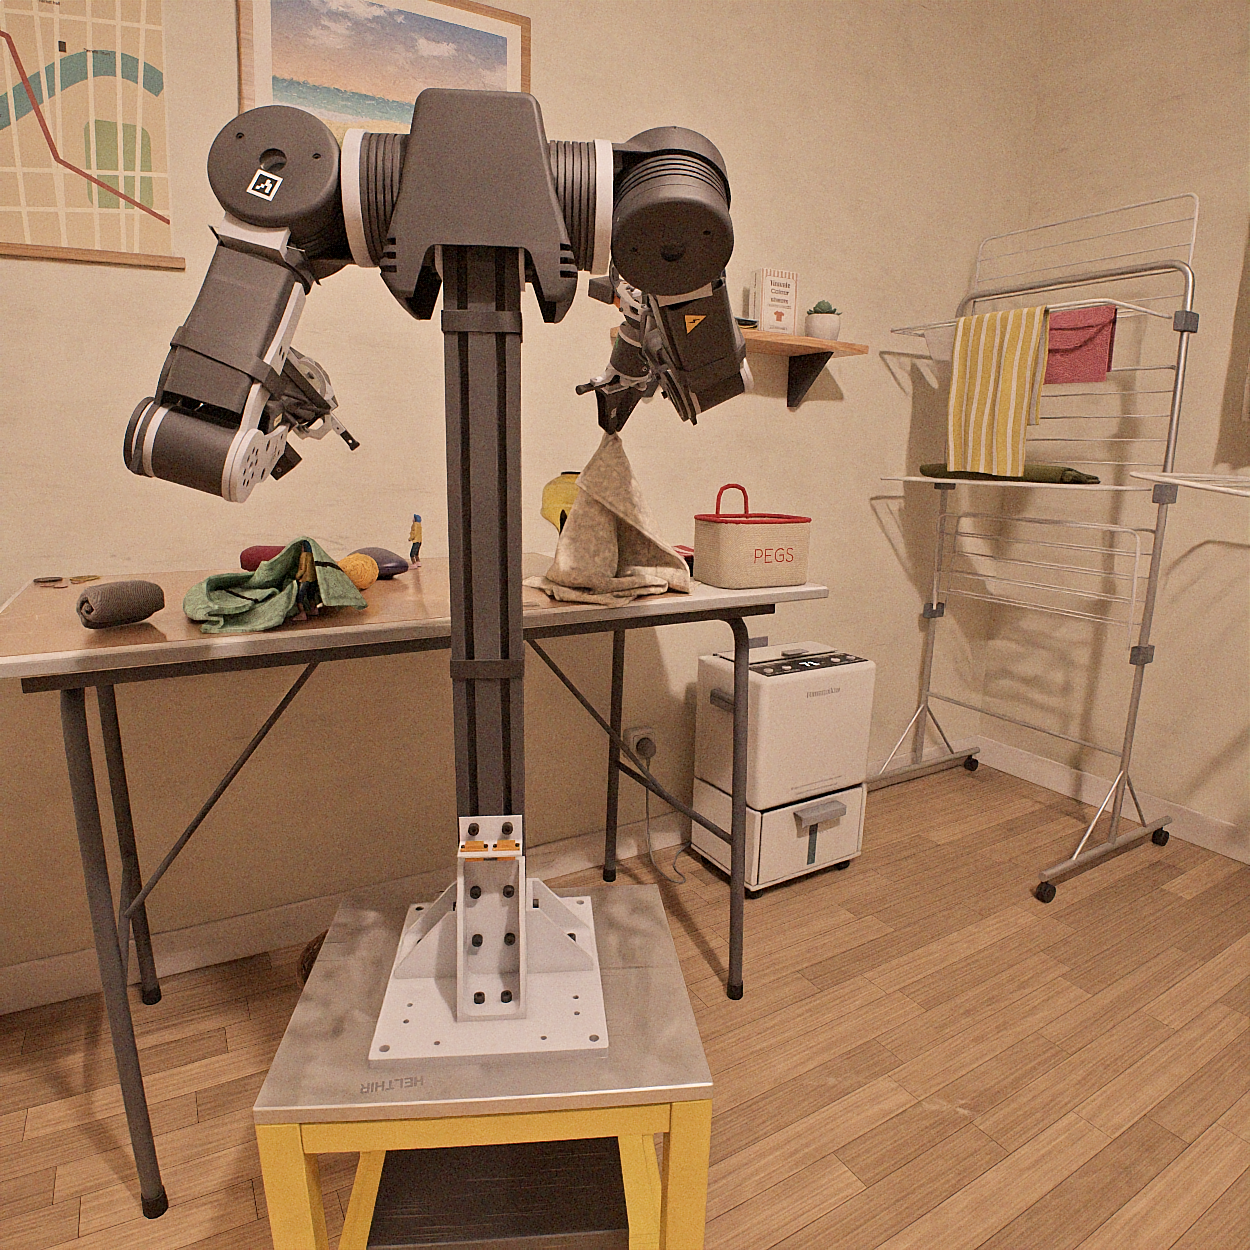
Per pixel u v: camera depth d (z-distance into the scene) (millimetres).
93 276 1207
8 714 1259
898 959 1558
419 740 1635
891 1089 1223
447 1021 683
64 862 1339
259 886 1522
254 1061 1252
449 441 643
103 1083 1185
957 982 1486
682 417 855
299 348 1382
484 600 673
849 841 1869
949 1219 996
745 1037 1340
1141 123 1976
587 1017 693
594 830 1900
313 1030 679
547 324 1605
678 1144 640
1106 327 1597
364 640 927
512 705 694
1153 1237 956
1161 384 2016
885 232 2013
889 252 2032
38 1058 1226
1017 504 2416
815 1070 1264
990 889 1820
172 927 1452
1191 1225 970
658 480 1808
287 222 572
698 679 1843
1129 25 1966
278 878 1538
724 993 1455
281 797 1513
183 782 1418
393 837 1645
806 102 1818
